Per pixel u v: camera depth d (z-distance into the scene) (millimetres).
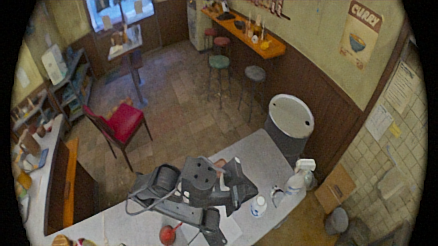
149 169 1873
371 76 829
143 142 2106
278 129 1285
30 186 623
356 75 962
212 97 2615
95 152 1984
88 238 550
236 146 886
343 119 1207
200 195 313
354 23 822
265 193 730
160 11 3229
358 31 815
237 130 2225
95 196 1522
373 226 982
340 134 1278
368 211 1043
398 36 519
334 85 1196
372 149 951
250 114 2216
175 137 2158
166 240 585
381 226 885
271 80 2081
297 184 644
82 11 2157
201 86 2785
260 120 2330
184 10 3516
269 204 698
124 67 2115
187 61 3306
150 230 624
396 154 721
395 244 596
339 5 883
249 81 2600
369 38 746
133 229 617
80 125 2306
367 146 1000
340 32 975
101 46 2892
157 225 640
